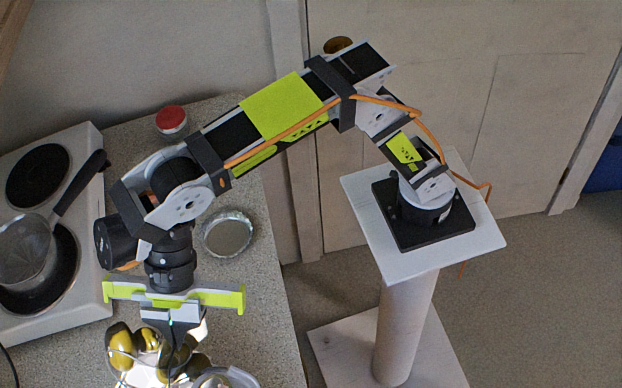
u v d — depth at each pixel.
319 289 2.082
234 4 1.013
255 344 1.067
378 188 1.099
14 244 1.011
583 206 2.193
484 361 2.025
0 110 1.032
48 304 0.993
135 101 1.194
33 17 0.816
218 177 0.644
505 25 1.220
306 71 0.661
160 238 0.678
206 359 0.974
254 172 1.159
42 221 0.972
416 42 1.240
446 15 1.167
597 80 1.462
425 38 1.232
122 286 0.773
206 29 1.058
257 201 1.141
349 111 0.668
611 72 1.430
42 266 0.934
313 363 2.014
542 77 1.423
